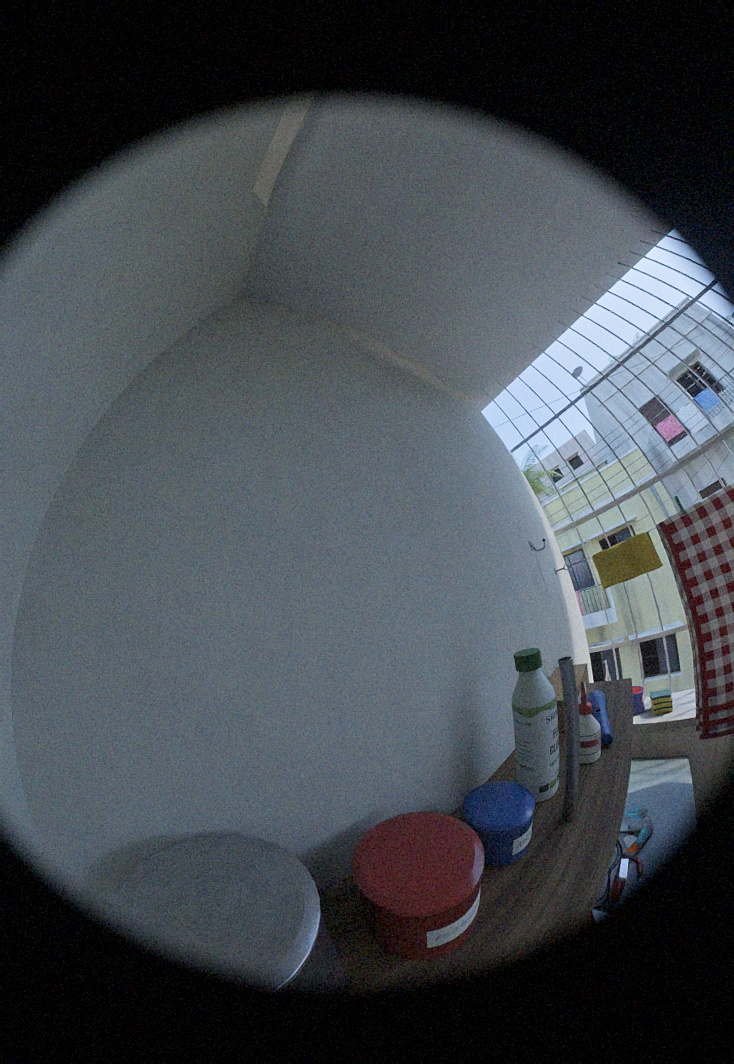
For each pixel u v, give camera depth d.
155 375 0.227
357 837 0.110
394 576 0.266
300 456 0.281
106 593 0.123
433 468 0.437
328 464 0.298
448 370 1.085
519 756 0.154
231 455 0.235
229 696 0.141
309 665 0.181
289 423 0.301
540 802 0.103
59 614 0.092
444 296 0.657
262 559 0.204
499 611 0.345
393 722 0.186
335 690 0.180
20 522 0.074
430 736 0.193
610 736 0.118
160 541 0.164
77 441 0.134
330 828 0.110
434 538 0.334
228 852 0.054
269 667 0.166
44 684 0.062
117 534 0.144
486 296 0.612
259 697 0.151
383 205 0.276
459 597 0.306
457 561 0.339
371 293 0.669
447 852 0.060
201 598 0.164
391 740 0.176
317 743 0.151
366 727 0.174
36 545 0.093
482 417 1.151
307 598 0.208
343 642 0.205
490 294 0.597
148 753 0.089
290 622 0.191
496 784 0.131
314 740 0.151
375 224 0.358
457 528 0.380
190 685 0.131
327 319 0.764
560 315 0.569
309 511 0.251
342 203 0.270
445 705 0.219
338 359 0.513
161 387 0.224
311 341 0.513
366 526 0.280
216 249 0.209
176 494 0.187
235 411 0.266
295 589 0.207
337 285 0.624
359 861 0.066
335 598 0.221
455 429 0.667
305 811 0.113
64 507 0.119
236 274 0.395
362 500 0.296
